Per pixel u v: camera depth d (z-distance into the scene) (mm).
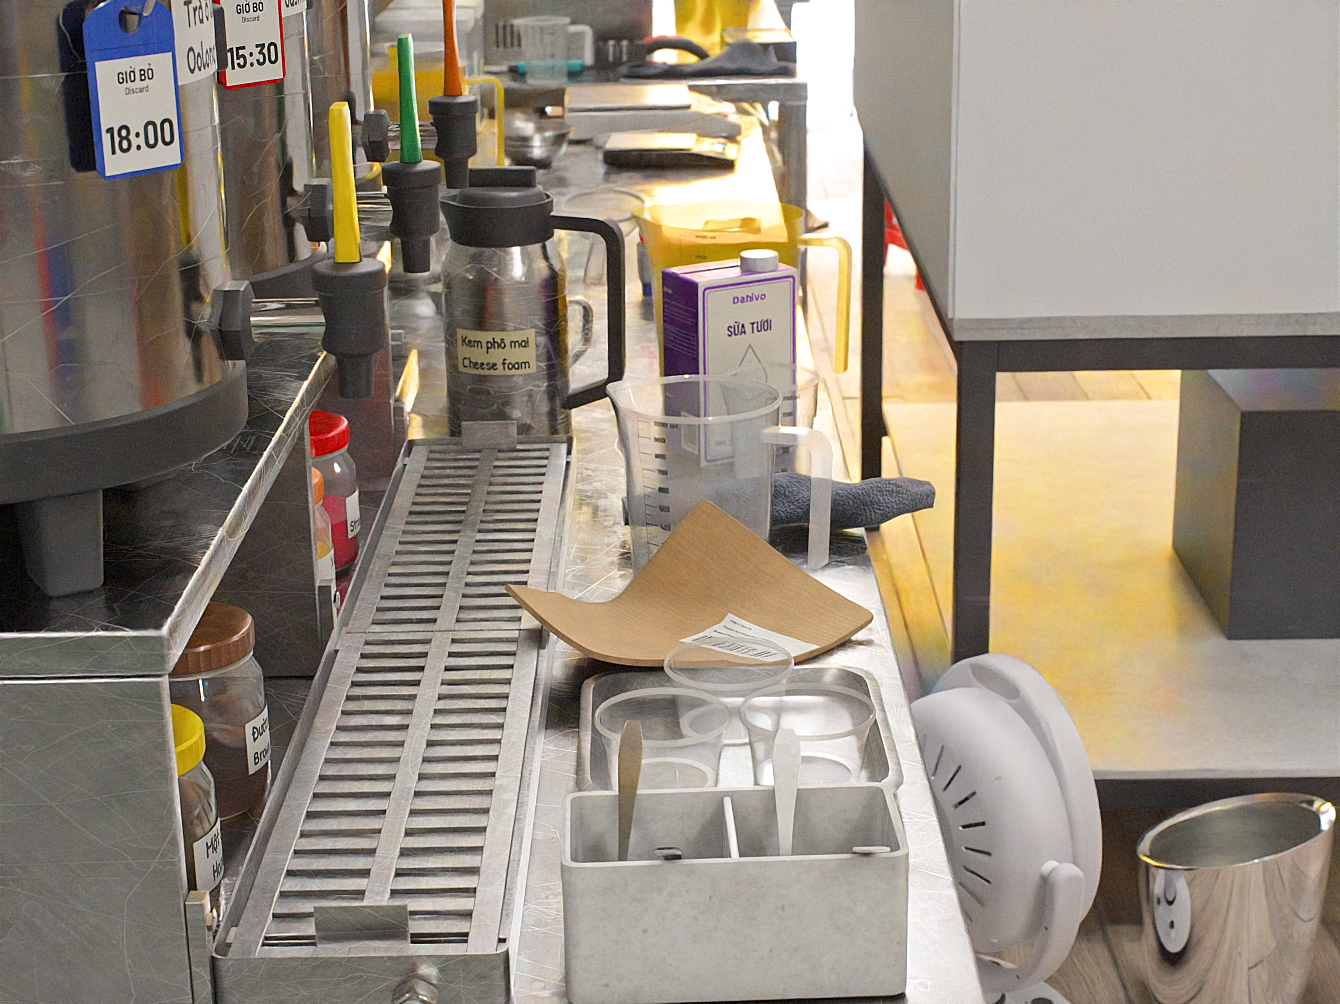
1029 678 2401
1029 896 2349
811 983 1064
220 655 1235
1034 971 2370
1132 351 2496
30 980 1053
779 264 1881
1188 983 2500
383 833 1182
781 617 1522
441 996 1058
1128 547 3391
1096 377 5211
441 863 1148
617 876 1044
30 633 1001
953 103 2406
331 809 1210
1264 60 2382
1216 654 2983
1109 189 2426
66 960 1050
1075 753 2358
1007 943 2403
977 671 2469
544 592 1485
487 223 1831
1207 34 2374
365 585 1541
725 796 1117
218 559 1113
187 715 1138
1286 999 2503
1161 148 2412
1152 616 3118
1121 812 3071
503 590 1526
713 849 1125
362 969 1053
